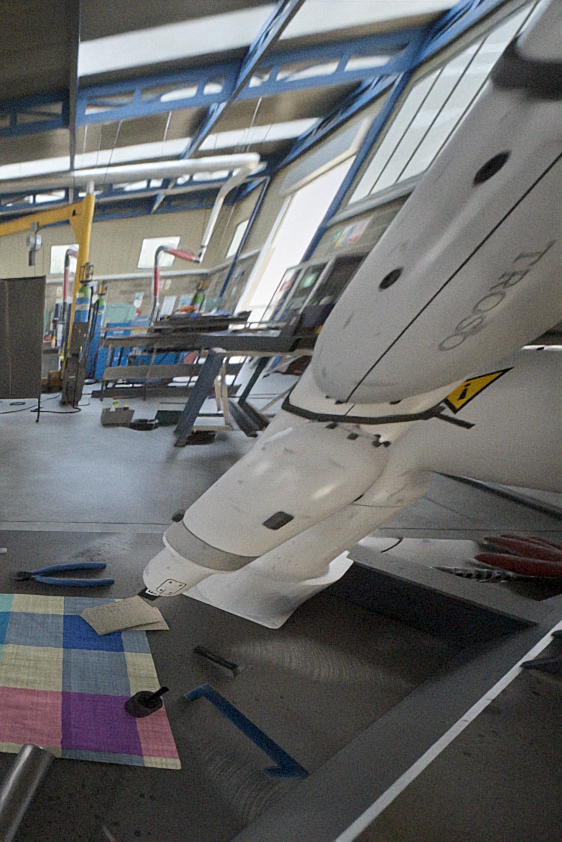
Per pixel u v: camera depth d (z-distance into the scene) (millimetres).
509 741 190
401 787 175
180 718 284
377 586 361
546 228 89
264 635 356
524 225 90
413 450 214
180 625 372
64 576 454
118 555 491
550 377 167
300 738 267
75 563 457
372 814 166
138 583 436
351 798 186
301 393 188
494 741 191
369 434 156
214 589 385
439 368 117
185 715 286
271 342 2341
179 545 233
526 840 155
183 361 8925
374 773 198
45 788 245
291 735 269
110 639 358
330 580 320
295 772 219
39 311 3423
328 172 6876
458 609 319
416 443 211
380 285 111
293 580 322
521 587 401
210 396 5113
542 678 221
